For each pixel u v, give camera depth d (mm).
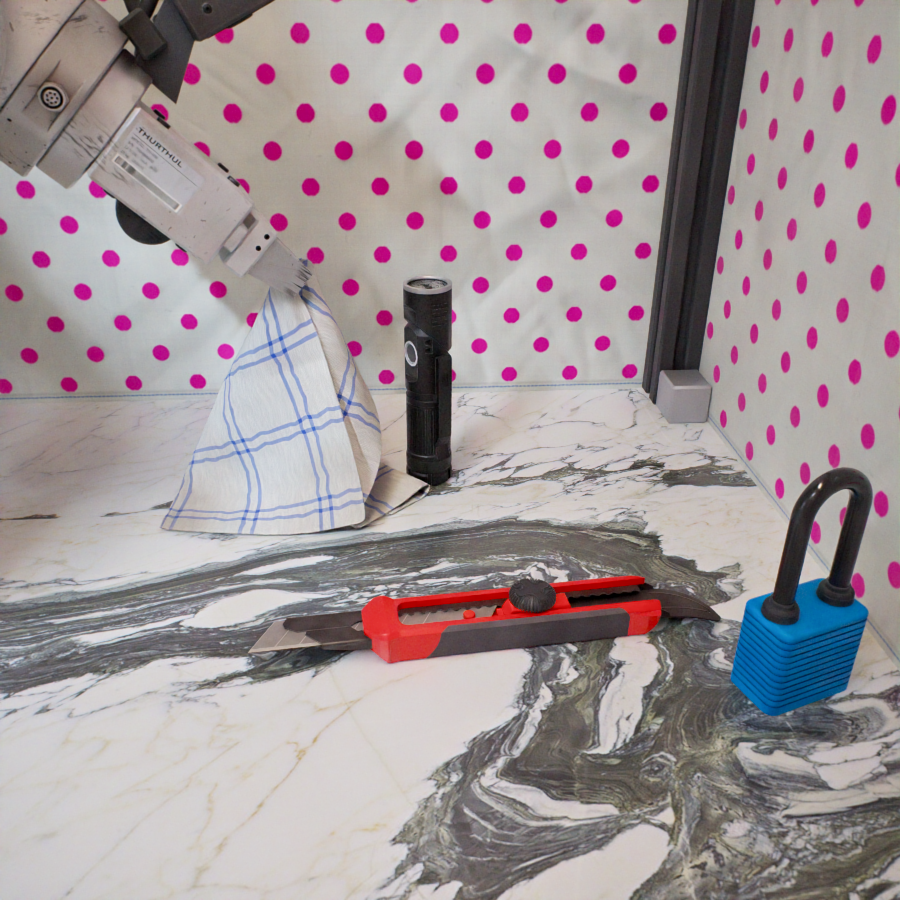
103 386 589
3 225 534
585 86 520
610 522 460
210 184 367
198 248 376
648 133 536
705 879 274
